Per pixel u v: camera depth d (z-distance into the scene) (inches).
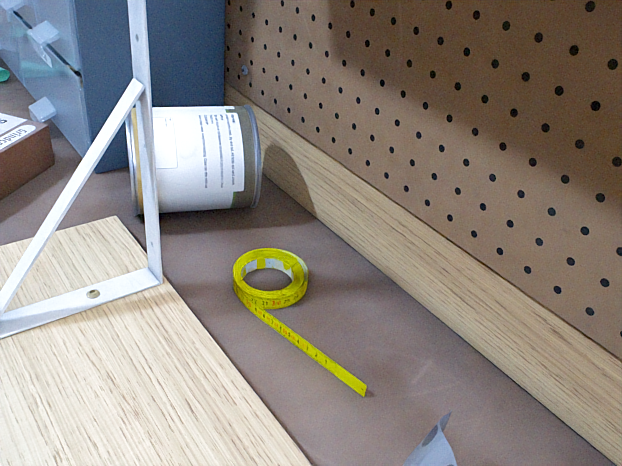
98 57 23.44
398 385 17.95
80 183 15.98
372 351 19.00
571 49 13.78
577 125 14.19
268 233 23.79
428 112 17.94
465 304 19.23
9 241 21.71
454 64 16.63
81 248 20.62
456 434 16.68
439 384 18.14
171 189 21.94
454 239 18.58
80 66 23.36
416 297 21.14
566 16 13.65
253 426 15.34
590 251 14.87
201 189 22.30
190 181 21.97
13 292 16.52
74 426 14.80
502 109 15.77
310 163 24.15
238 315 19.74
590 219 14.62
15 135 24.27
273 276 21.60
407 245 20.72
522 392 18.22
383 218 21.37
